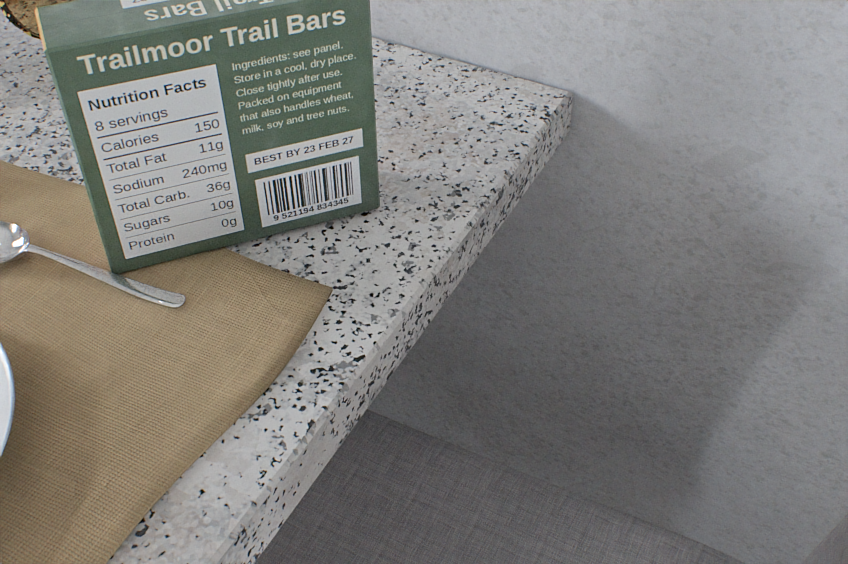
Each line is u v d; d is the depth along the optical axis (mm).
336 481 748
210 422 462
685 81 610
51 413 469
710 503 856
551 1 620
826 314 670
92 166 483
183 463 446
